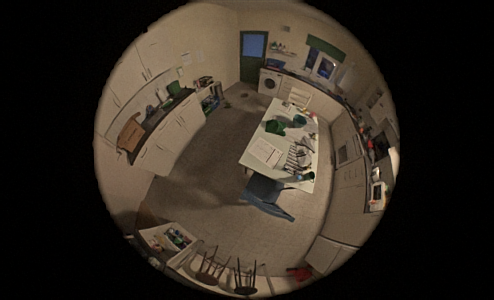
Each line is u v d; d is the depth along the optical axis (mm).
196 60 1200
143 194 937
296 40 1065
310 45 985
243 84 2940
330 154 1673
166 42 348
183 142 1452
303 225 990
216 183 1362
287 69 1920
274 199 886
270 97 2553
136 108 642
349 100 1412
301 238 855
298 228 974
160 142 966
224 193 1293
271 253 756
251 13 658
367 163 598
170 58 594
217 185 1348
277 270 492
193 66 1245
